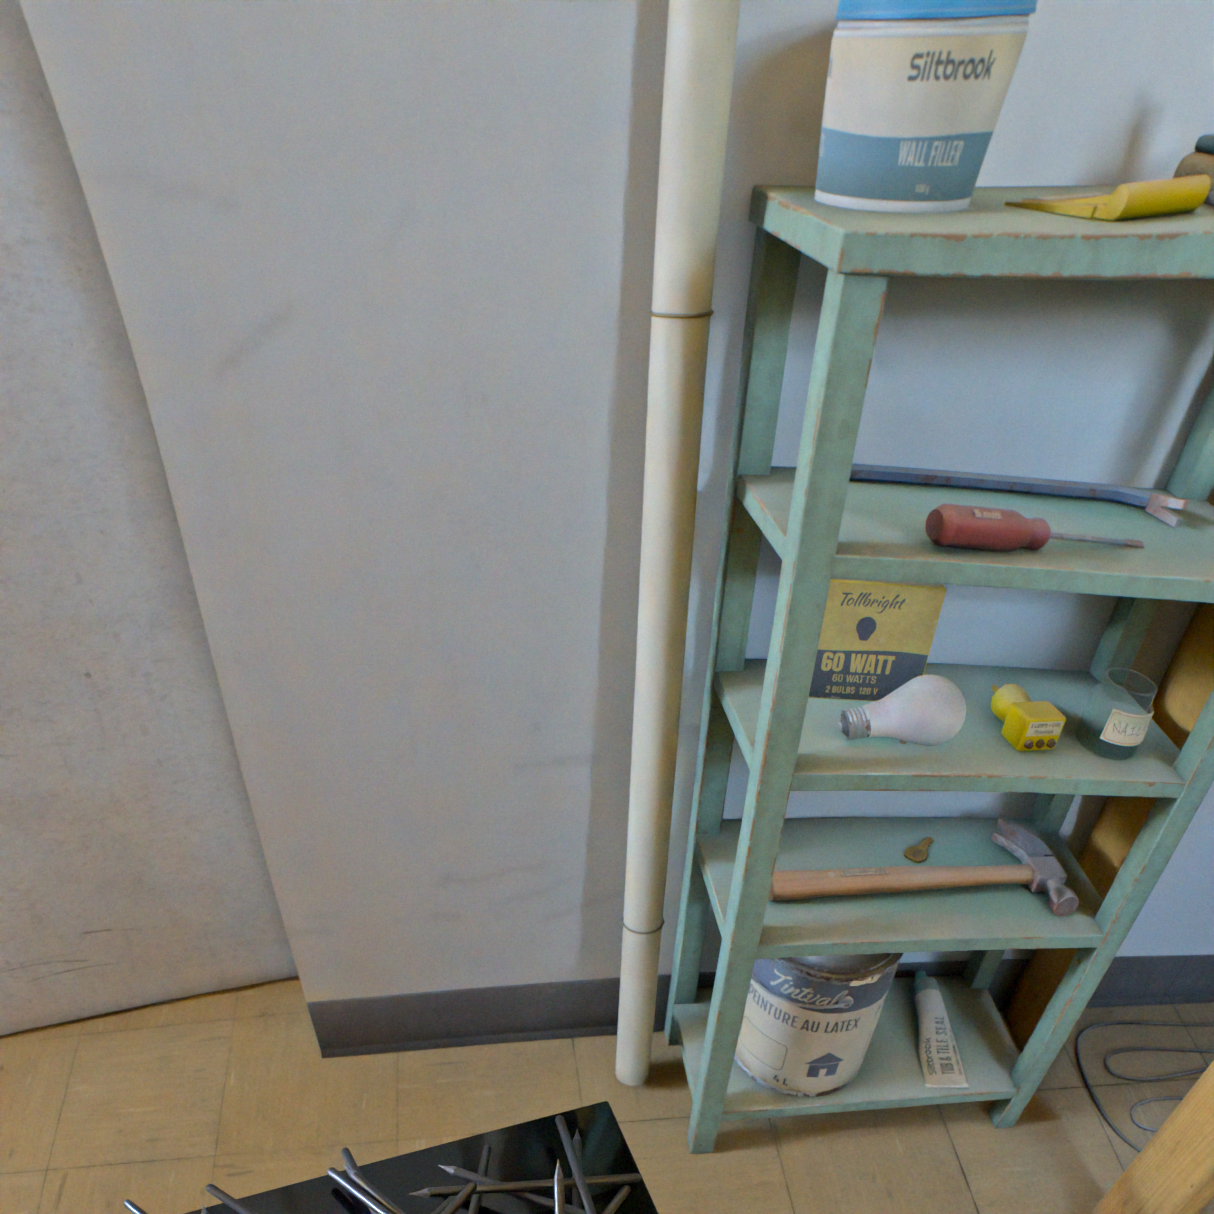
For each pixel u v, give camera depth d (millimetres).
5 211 594
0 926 1108
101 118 487
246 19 465
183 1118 1182
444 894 1045
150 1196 1116
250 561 712
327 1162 1146
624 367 620
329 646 787
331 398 617
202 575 715
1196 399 657
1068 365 633
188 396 601
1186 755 738
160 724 957
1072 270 437
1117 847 979
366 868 1002
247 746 860
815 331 607
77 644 858
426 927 1082
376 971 1130
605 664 834
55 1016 1254
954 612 806
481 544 727
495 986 1173
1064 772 740
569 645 814
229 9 462
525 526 718
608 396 636
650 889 955
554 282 570
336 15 466
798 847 963
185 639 887
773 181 536
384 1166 734
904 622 727
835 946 886
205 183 511
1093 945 911
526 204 534
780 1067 1076
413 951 1110
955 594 791
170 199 514
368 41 474
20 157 578
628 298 582
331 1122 1179
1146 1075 1235
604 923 1106
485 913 1075
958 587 785
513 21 474
